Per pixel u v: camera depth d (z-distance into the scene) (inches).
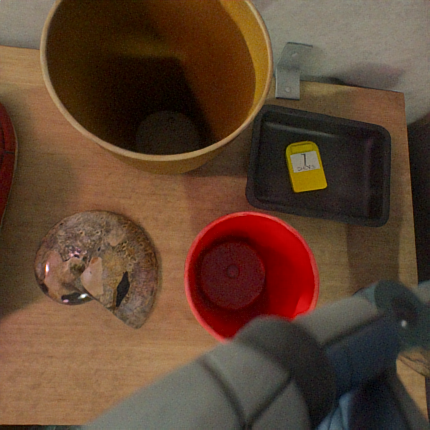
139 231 12.85
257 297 12.86
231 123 10.98
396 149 15.27
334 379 2.34
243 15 8.90
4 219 12.65
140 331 12.43
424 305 3.09
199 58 11.42
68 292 11.97
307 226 14.02
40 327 12.06
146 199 13.44
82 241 12.10
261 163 14.17
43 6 12.65
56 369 11.85
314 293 9.72
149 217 13.31
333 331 2.58
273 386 1.99
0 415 11.37
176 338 12.53
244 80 10.07
